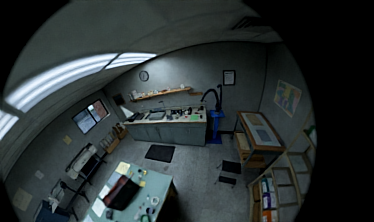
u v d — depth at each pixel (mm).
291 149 404
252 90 1161
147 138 3084
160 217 1007
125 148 3383
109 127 3620
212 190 1396
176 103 2374
